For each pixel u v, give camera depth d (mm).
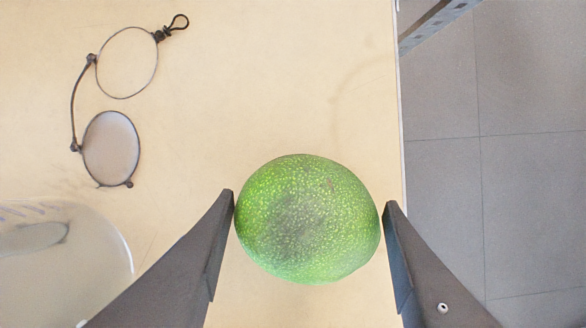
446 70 1168
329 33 212
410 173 1165
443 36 1163
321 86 212
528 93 1208
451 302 110
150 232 203
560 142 1229
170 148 203
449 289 114
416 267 122
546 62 1212
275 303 213
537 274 1236
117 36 197
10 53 190
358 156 216
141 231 202
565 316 1257
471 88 1181
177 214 205
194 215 206
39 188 195
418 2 1148
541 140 1220
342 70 213
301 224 133
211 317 209
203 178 206
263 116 209
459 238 1194
